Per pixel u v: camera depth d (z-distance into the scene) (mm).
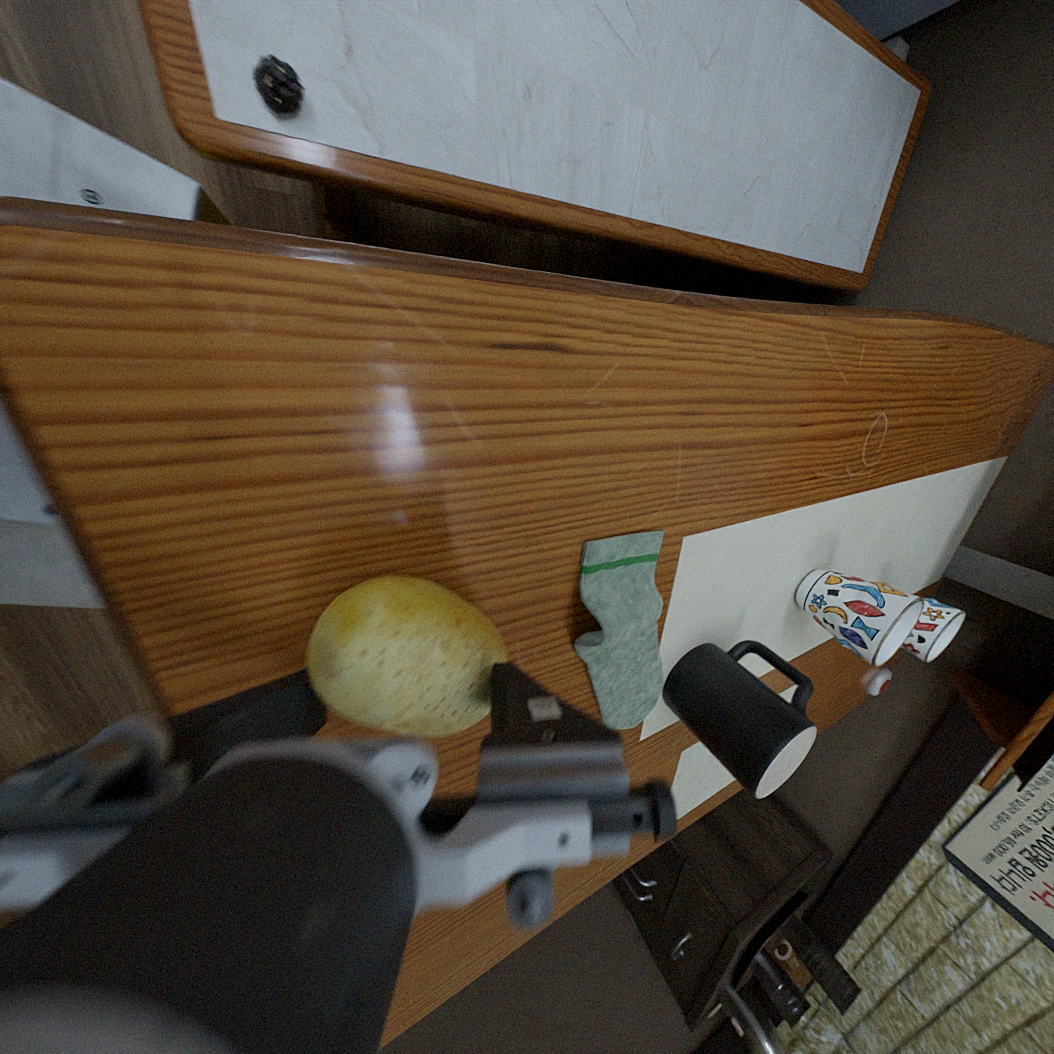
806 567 440
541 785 102
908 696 871
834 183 644
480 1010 1154
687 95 479
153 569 155
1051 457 643
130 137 547
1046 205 608
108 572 148
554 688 307
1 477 291
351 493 179
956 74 666
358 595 163
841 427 361
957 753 796
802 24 513
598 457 239
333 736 226
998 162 642
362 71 341
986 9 628
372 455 177
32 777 99
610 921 1346
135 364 131
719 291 1097
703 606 365
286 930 51
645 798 103
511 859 91
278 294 141
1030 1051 787
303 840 63
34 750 772
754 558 376
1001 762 601
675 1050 1107
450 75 369
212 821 61
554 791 102
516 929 446
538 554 246
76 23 494
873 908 1003
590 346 208
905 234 753
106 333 125
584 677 320
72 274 117
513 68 389
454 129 386
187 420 142
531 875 98
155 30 285
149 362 132
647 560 291
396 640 155
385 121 360
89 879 52
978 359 446
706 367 253
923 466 491
